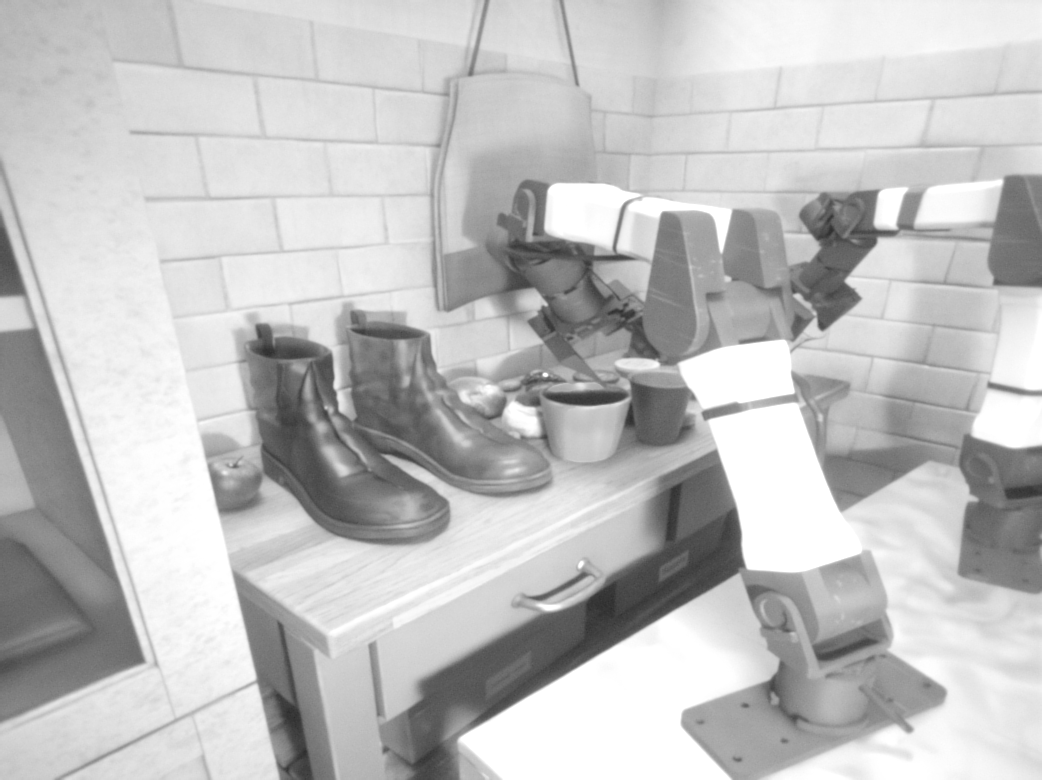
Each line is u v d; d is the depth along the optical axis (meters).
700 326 0.493
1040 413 0.707
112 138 0.337
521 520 0.709
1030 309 0.682
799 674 0.499
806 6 1.067
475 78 0.908
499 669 0.919
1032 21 0.904
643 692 0.557
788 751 0.488
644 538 0.880
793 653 0.485
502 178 0.975
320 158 0.862
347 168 0.892
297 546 0.659
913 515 0.851
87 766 0.432
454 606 0.654
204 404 0.857
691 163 1.268
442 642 0.658
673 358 0.541
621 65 1.190
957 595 0.687
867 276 1.136
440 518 0.675
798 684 0.502
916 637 0.624
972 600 0.679
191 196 0.773
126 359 0.372
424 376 0.823
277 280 0.873
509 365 1.222
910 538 0.796
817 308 1.001
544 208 0.658
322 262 0.908
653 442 0.906
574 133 1.048
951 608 0.666
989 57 0.942
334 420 0.735
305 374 0.723
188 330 0.815
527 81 0.969
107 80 0.328
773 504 0.495
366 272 0.960
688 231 0.485
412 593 0.585
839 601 0.480
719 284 0.498
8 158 0.312
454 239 0.969
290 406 0.736
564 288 0.734
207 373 0.847
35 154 0.318
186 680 0.461
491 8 0.972
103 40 0.322
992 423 0.736
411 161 0.954
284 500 0.753
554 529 0.700
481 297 1.059
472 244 0.988
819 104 1.098
